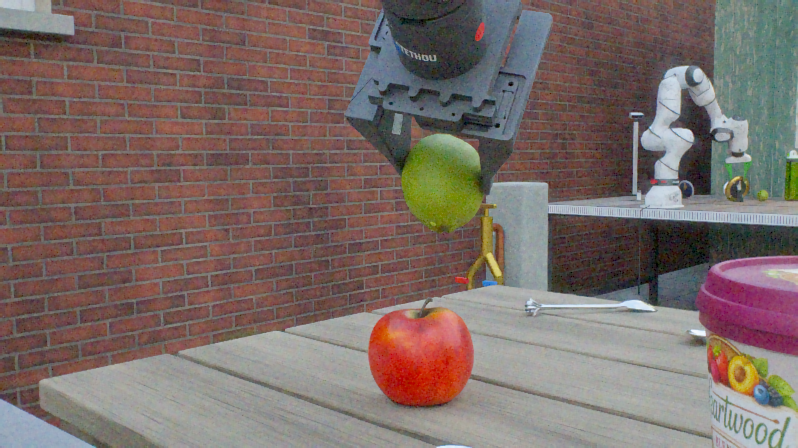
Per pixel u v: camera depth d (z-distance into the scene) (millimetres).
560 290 5322
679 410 471
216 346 647
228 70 3297
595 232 5622
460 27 415
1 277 2682
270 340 666
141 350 3080
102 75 2901
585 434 433
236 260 3382
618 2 5672
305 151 3627
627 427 443
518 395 505
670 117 3725
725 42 4732
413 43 425
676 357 595
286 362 593
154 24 3040
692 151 6759
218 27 3250
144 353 3090
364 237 3937
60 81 2790
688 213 3522
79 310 2889
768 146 4598
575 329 695
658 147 3769
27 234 2737
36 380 2789
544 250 1992
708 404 482
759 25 4582
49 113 2768
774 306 251
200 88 3204
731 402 274
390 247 4079
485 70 448
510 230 1941
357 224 3896
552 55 5084
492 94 463
